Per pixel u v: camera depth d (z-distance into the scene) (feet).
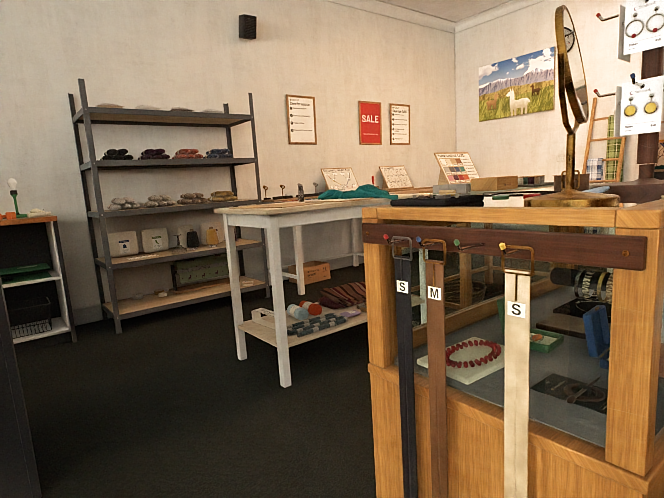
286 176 15.022
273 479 4.935
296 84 14.934
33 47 10.368
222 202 11.852
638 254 1.626
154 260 10.881
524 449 2.018
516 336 1.963
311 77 15.284
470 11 18.163
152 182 12.317
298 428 5.936
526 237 1.960
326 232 16.322
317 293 13.173
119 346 9.631
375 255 2.826
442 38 19.354
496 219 2.107
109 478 5.136
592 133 15.989
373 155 17.436
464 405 2.411
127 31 11.576
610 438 1.843
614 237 1.681
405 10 17.477
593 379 2.586
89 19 11.019
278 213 6.641
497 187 9.646
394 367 2.940
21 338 9.581
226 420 6.260
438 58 19.311
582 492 1.974
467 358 2.900
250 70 13.842
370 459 5.179
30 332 9.979
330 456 5.284
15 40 10.148
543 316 3.749
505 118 18.524
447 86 19.864
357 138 16.839
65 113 10.885
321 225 16.147
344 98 16.270
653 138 2.583
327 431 5.820
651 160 2.606
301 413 6.321
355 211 7.775
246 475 5.033
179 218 12.880
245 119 12.525
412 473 2.655
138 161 10.440
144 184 12.189
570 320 3.477
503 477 2.301
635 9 2.464
